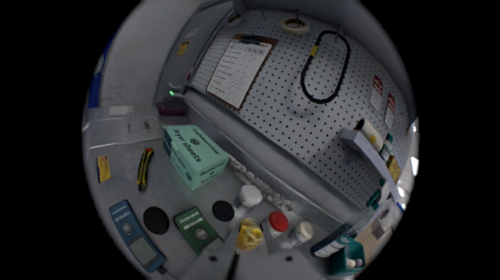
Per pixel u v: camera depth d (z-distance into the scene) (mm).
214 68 432
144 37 342
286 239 205
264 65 332
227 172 361
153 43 506
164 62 804
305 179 326
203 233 126
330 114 258
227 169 376
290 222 272
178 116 498
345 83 219
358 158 181
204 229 137
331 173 266
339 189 251
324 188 295
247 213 249
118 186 75
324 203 293
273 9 285
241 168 365
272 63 319
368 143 142
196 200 207
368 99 180
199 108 521
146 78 708
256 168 376
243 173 362
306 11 202
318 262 121
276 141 341
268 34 306
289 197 329
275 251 62
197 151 259
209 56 445
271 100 336
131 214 60
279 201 315
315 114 280
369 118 187
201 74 474
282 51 297
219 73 402
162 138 293
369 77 159
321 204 298
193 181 212
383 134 154
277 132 337
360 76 181
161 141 285
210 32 459
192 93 546
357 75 188
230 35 381
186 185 225
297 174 338
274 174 360
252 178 357
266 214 272
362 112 201
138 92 696
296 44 270
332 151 263
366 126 151
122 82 410
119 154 121
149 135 257
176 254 74
